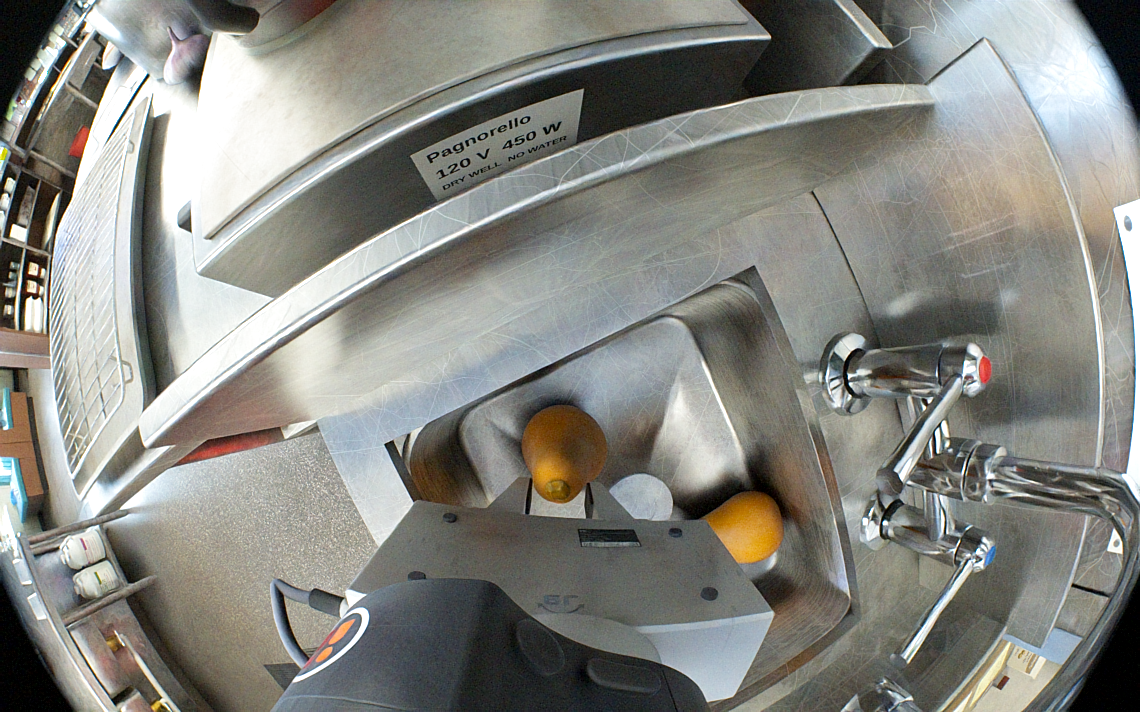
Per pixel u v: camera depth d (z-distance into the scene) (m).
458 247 0.077
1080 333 0.053
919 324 0.167
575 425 0.273
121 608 0.631
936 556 0.135
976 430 0.136
